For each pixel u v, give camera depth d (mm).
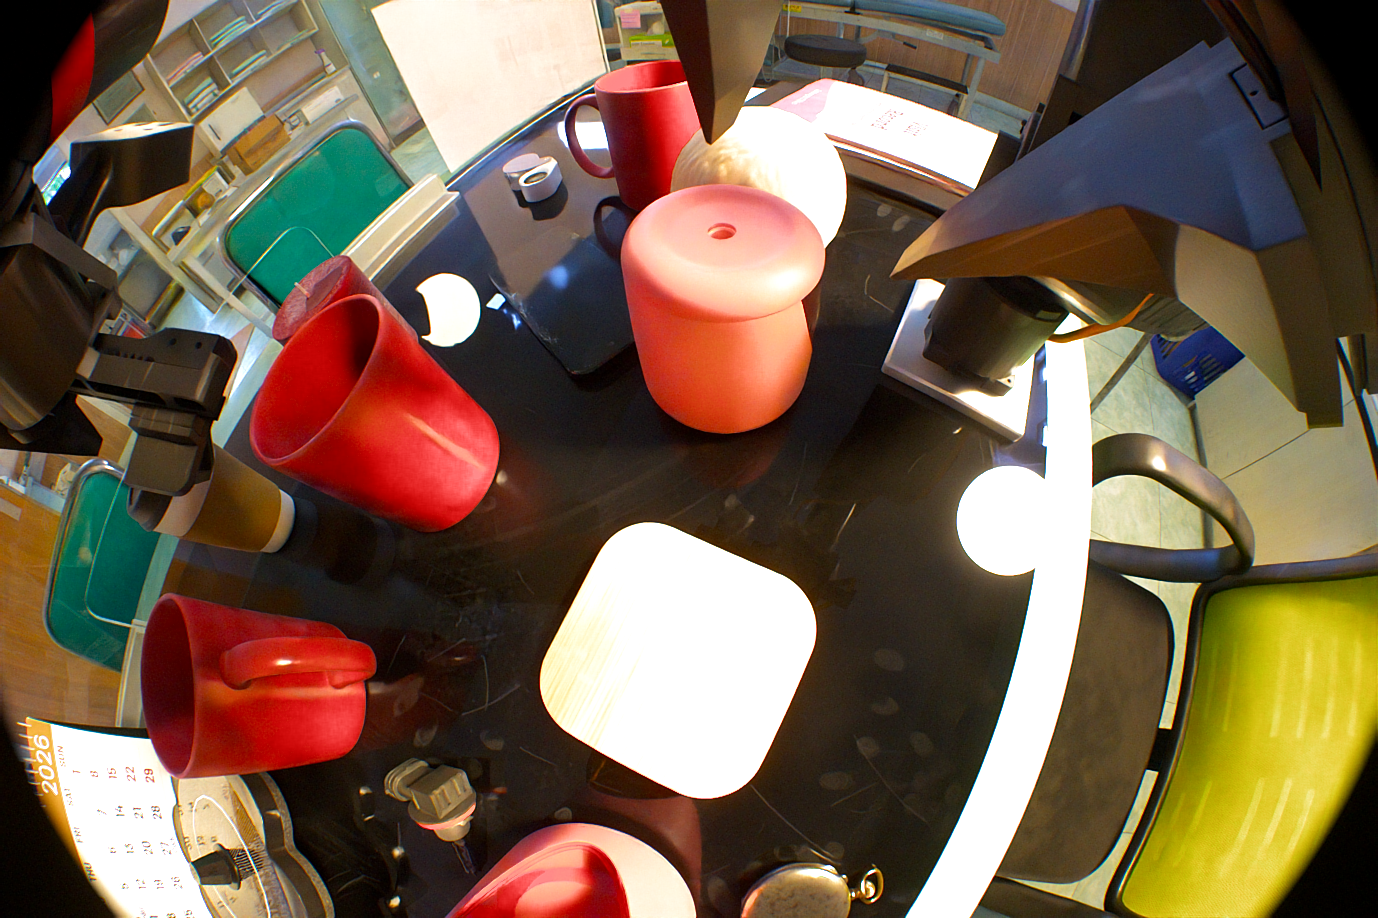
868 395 203
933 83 1285
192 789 80
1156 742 297
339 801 125
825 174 172
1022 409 181
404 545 187
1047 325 138
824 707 144
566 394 218
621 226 280
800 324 139
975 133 307
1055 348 217
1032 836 275
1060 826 269
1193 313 411
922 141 291
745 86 67
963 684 140
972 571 160
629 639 155
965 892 99
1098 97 59
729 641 152
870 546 171
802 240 128
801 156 164
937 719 135
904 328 208
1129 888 148
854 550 171
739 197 142
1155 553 385
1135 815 449
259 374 281
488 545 184
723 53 53
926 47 1904
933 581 161
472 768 139
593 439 204
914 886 102
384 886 105
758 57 61
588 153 346
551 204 307
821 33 2165
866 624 157
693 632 154
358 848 114
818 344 219
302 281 186
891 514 176
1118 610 378
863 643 153
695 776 129
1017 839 278
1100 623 377
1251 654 185
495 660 161
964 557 163
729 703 141
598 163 333
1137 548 414
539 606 171
